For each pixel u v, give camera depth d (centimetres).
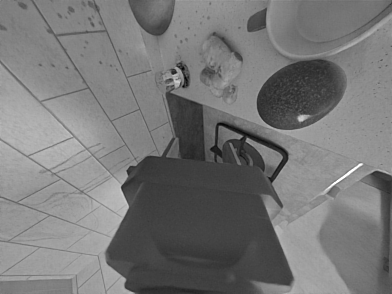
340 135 17.7
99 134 37.8
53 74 26.6
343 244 57.7
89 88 31.5
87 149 37.5
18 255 38.2
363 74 13.7
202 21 23.9
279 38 13.1
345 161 21.5
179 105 53.0
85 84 30.6
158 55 38.2
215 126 42.4
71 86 29.2
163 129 53.7
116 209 56.7
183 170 8.7
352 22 12.3
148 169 8.6
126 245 5.3
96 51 29.3
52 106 28.6
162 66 40.6
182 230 5.8
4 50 21.7
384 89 13.3
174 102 50.6
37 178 32.8
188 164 9.3
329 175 24.4
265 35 18.2
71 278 57.7
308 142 21.2
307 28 14.5
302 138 21.5
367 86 14.0
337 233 60.7
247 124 32.4
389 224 61.2
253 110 25.6
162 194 7.4
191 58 30.6
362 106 14.9
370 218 63.7
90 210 47.9
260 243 5.6
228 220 6.3
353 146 17.3
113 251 5.1
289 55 12.4
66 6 23.8
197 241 5.5
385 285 48.1
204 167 9.1
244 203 7.1
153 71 39.4
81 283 56.3
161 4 22.5
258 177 8.5
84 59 28.6
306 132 20.6
